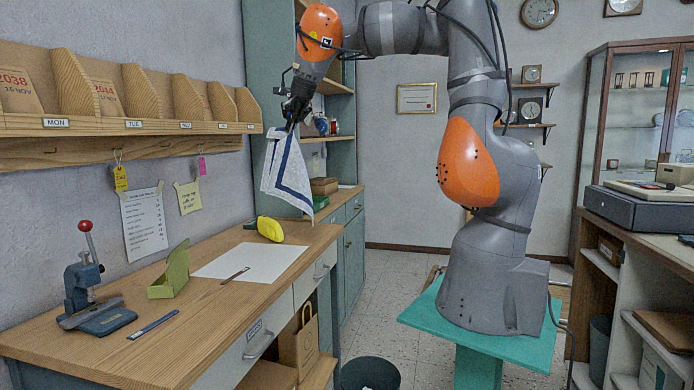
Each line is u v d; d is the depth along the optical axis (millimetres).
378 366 1456
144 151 979
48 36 745
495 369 802
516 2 2890
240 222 1502
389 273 3033
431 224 3449
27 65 702
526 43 2923
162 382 527
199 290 842
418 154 3362
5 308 684
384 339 2064
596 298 1606
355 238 2303
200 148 1209
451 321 784
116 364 570
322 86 2008
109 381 555
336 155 2505
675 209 1115
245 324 711
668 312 1175
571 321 1658
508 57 2982
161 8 1043
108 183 895
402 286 2772
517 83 2998
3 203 677
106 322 675
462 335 737
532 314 726
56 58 738
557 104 2937
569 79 2877
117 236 925
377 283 2838
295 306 1009
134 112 925
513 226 739
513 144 722
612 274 1292
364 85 3396
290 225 1429
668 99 2401
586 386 1516
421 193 3422
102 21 863
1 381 680
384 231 3610
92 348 615
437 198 3385
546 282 731
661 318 1107
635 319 1154
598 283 1592
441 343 2013
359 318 2305
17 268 703
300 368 1344
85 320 678
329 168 2539
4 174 677
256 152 1547
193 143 1173
